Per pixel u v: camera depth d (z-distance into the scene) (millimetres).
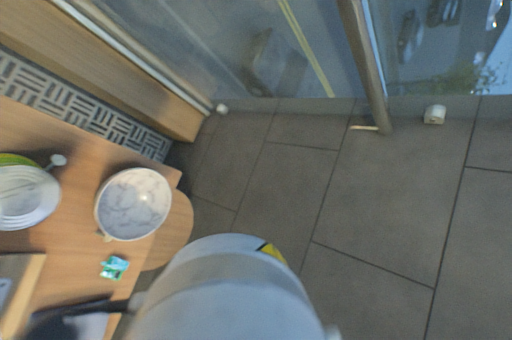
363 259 640
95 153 419
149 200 487
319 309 657
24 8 710
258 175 930
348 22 401
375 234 644
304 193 799
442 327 519
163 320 71
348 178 735
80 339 54
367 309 599
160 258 883
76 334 53
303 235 752
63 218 401
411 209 619
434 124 656
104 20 856
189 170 1172
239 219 909
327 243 704
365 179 707
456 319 512
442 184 601
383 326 571
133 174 451
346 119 806
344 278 649
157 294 88
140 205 483
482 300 501
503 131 574
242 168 987
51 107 928
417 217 606
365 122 765
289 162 872
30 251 377
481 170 570
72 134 389
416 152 657
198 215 1035
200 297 75
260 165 941
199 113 1230
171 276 95
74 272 428
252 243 142
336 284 655
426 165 634
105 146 428
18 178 275
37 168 285
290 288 91
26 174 279
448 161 611
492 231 526
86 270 443
